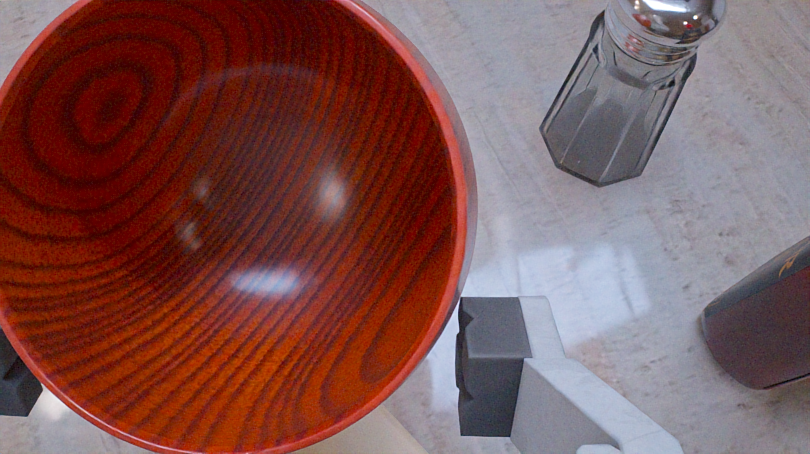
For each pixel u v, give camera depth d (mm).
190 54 129
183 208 146
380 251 147
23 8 300
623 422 79
